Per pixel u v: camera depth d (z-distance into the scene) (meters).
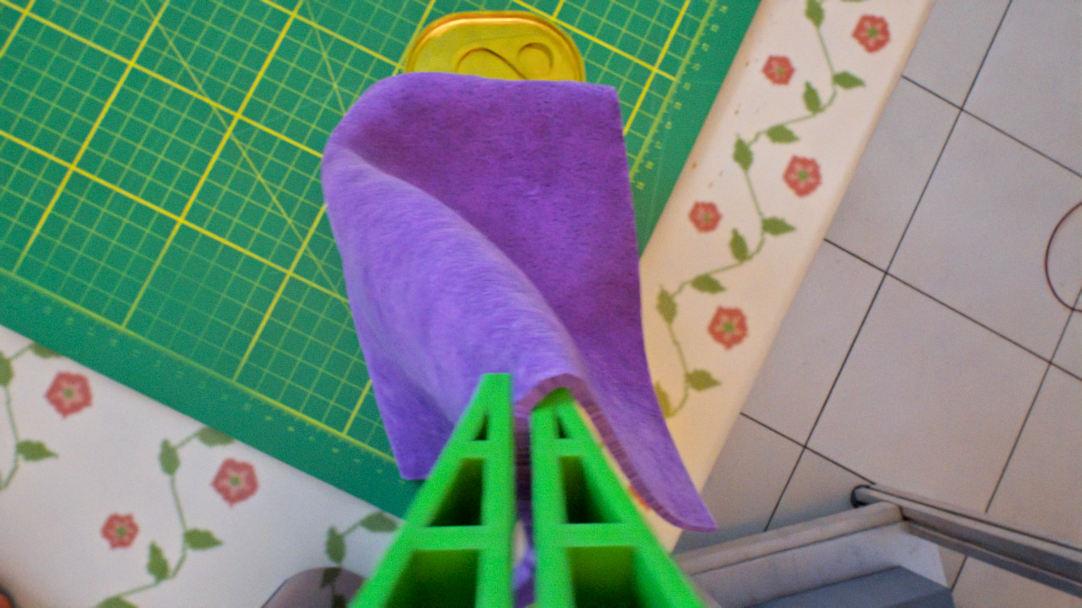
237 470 0.295
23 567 0.286
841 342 1.102
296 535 0.295
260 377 0.296
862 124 0.326
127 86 0.302
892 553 0.929
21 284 0.292
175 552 0.291
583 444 0.088
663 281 0.314
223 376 0.295
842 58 0.328
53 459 0.291
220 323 0.297
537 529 0.076
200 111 0.303
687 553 0.948
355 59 0.310
